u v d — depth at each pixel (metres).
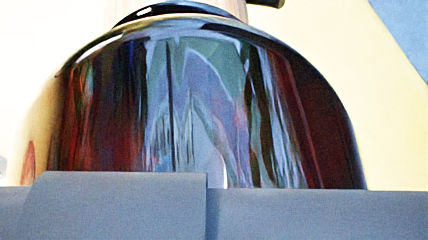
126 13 0.283
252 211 0.088
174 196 0.087
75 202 0.086
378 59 0.473
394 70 0.472
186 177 0.093
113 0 0.295
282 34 0.478
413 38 1.261
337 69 0.473
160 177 0.093
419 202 0.090
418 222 0.086
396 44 0.476
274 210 0.088
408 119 0.466
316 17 0.479
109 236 0.082
